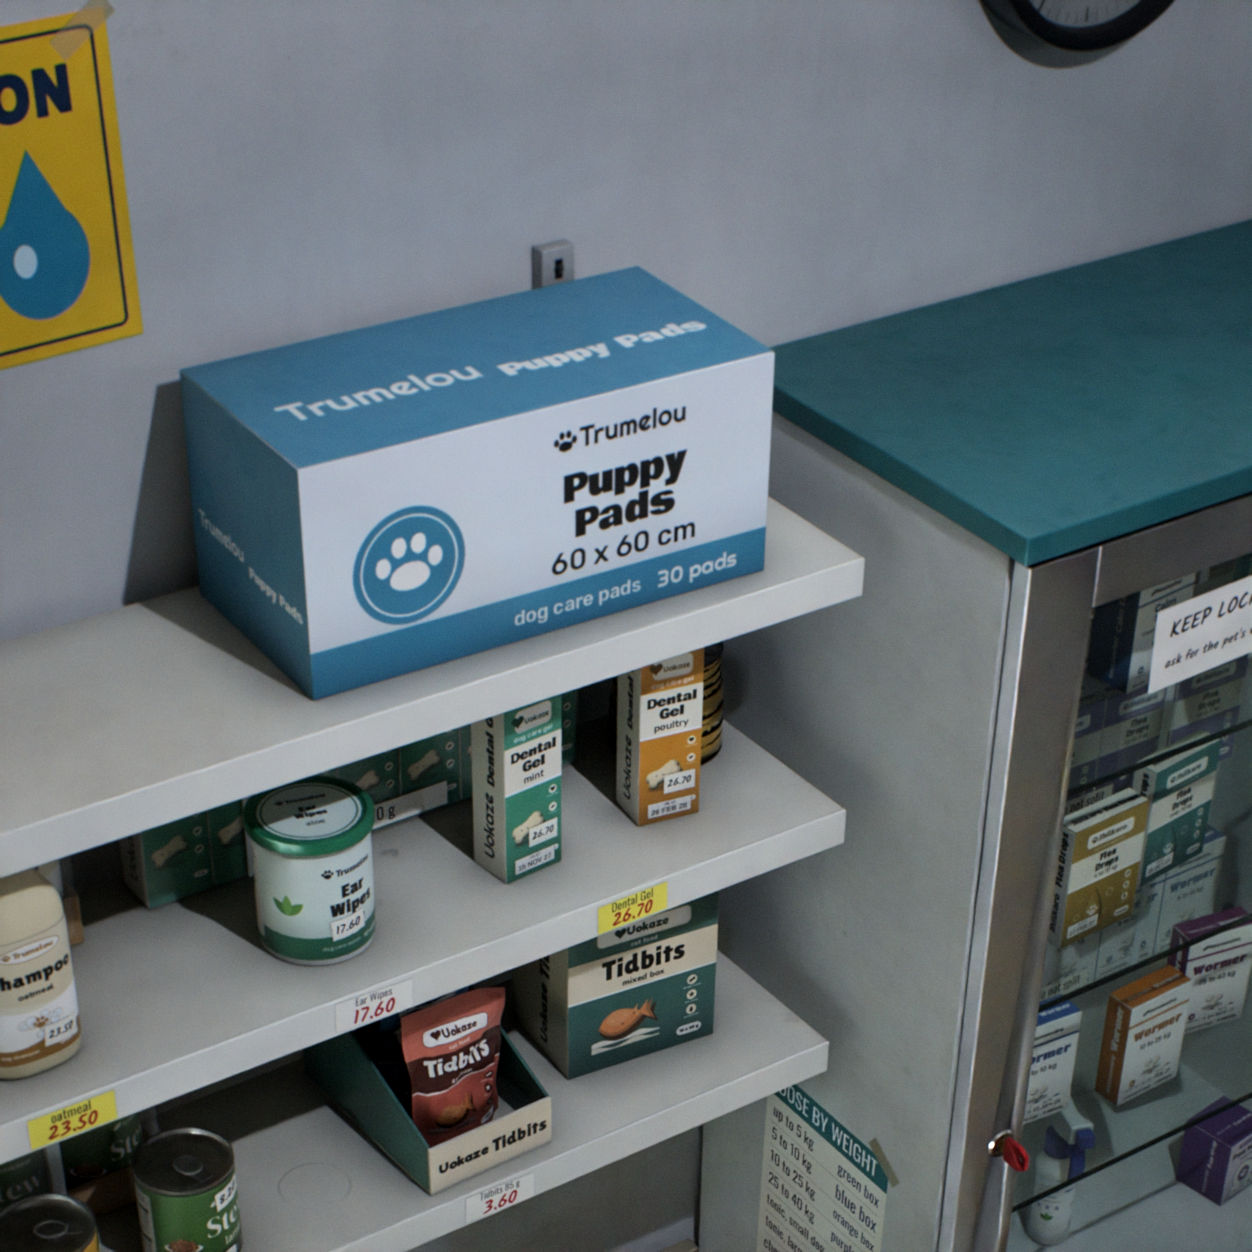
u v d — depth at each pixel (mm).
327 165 1828
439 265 1922
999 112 2155
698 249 2050
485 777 1994
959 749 2050
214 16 1724
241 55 1749
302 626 1781
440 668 1848
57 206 1727
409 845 2068
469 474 1781
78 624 1876
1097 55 2184
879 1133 2335
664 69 1947
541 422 1791
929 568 2002
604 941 2151
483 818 2019
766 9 1971
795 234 2098
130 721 1781
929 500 1968
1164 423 2046
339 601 1777
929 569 2003
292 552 1755
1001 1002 2166
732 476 1908
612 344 1868
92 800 1707
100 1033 1875
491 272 1951
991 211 2206
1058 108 2190
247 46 1748
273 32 1754
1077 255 2290
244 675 1832
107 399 1823
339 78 1799
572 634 1891
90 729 1772
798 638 2172
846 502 2056
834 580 1987
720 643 2145
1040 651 1967
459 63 1846
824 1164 2427
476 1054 2111
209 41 1731
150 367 1829
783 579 1964
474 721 1853
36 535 1845
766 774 2165
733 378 1862
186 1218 1976
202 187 1782
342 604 1780
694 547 1924
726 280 2081
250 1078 2226
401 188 1871
